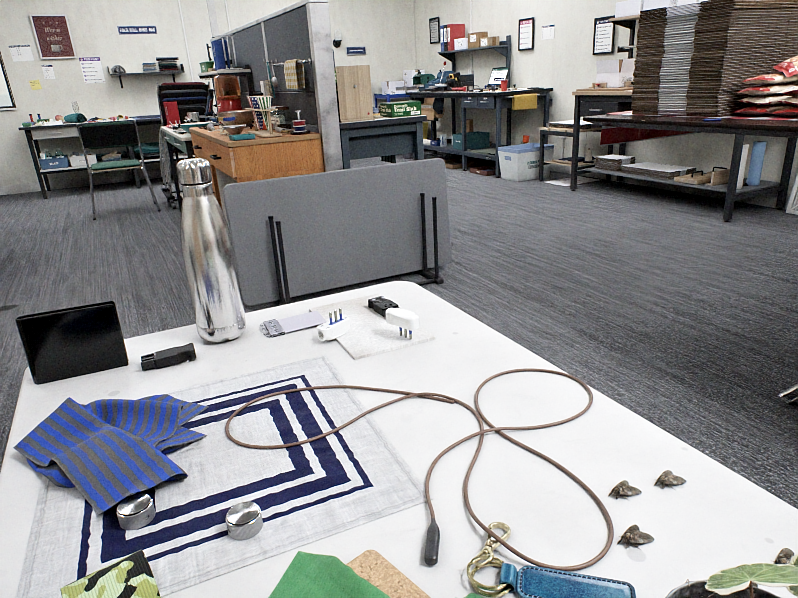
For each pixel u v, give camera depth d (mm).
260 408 671
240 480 552
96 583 378
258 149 2929
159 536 490
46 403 712
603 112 4841
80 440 608
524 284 3122
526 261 3489
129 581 381
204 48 7327
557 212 4607
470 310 2824
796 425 1823
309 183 2941
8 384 2364
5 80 6600
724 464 1666
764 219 4074
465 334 831
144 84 7151
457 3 7412
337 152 3097
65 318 746
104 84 6968
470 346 794
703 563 436
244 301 2923
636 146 5373
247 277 2903
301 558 458
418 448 585
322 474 553
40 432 614
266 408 670
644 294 2897
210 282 806
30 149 6231
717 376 2122
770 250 3433
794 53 1774
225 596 430
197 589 438
